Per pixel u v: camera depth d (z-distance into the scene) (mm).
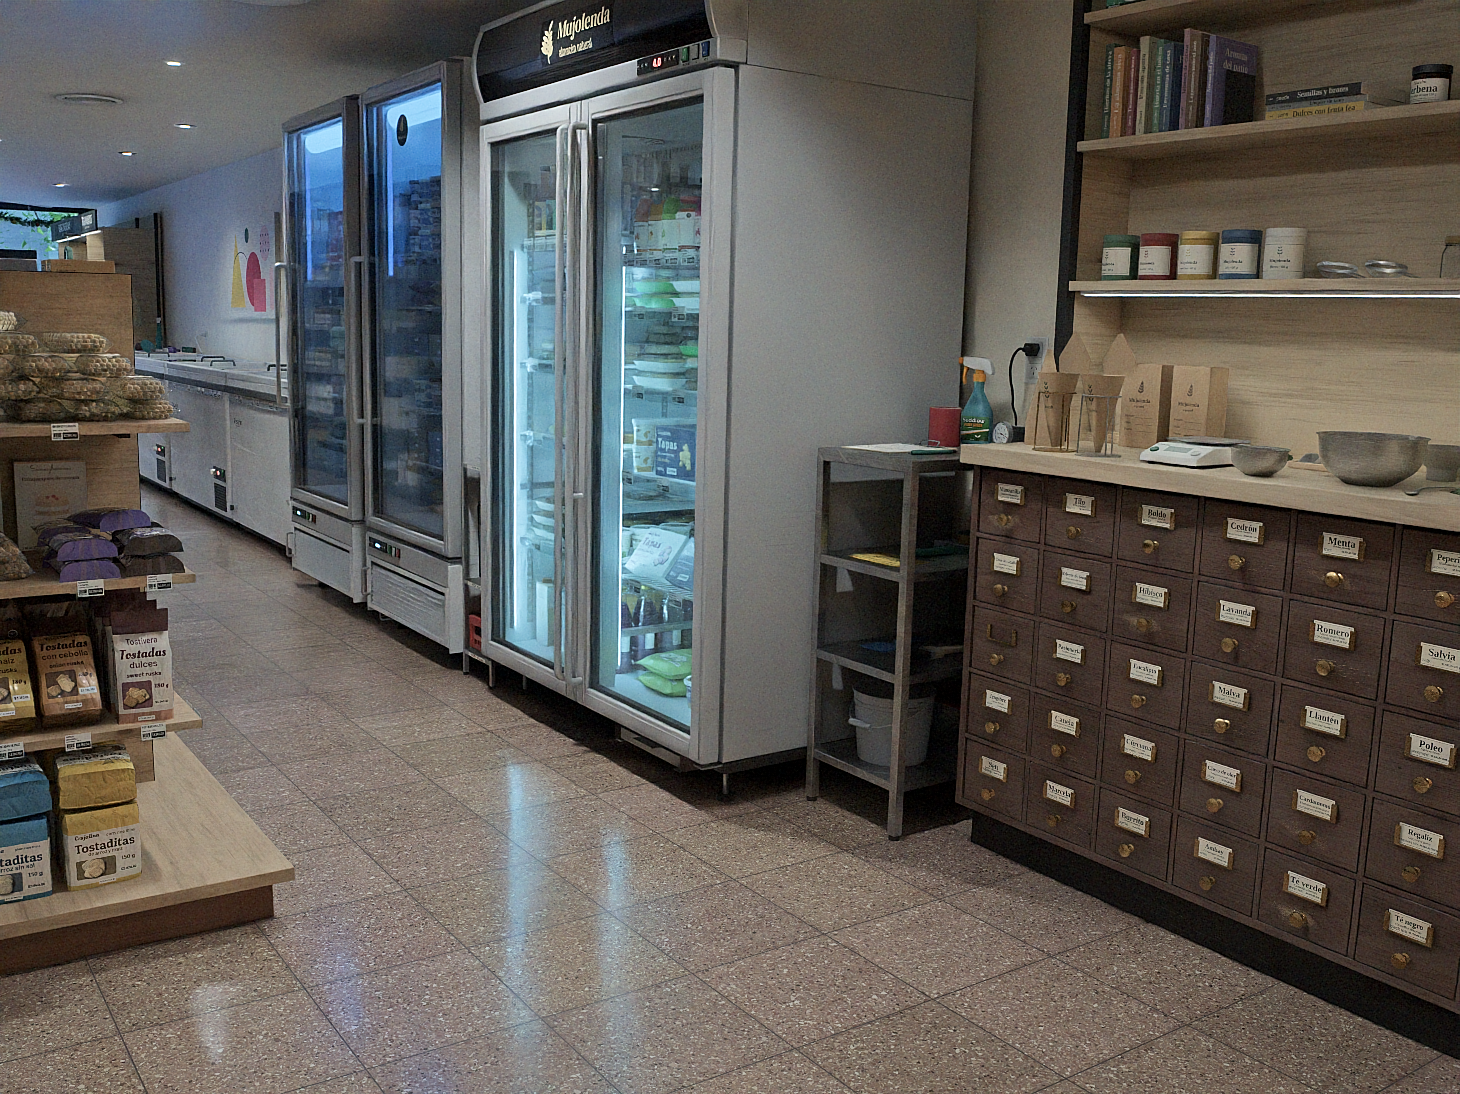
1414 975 2244
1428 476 2493
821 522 3298
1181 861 2627
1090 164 3059
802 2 3112
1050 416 2873
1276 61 2812
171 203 11017
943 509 3610
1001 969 2535
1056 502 2827
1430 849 2204
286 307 5753
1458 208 2524
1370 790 2289
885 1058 2214
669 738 3384
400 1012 2321
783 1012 2358
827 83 3186
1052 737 2884
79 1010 2286
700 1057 2204
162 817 2892
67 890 2508
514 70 3793
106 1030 2225
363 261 4948
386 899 2775
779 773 3628
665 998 2397
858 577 3473
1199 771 2578
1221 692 2522
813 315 3265
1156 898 2733
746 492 3229
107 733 2572
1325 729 2349
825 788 3518
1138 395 3006
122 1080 2080
